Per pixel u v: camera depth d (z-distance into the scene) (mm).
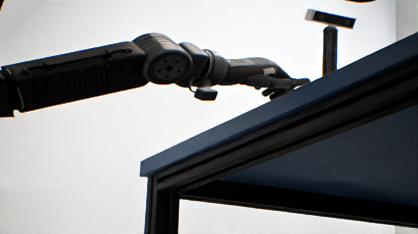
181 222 2230
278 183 1816
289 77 1495
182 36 2332
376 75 1245
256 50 2404
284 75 1488
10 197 2088
